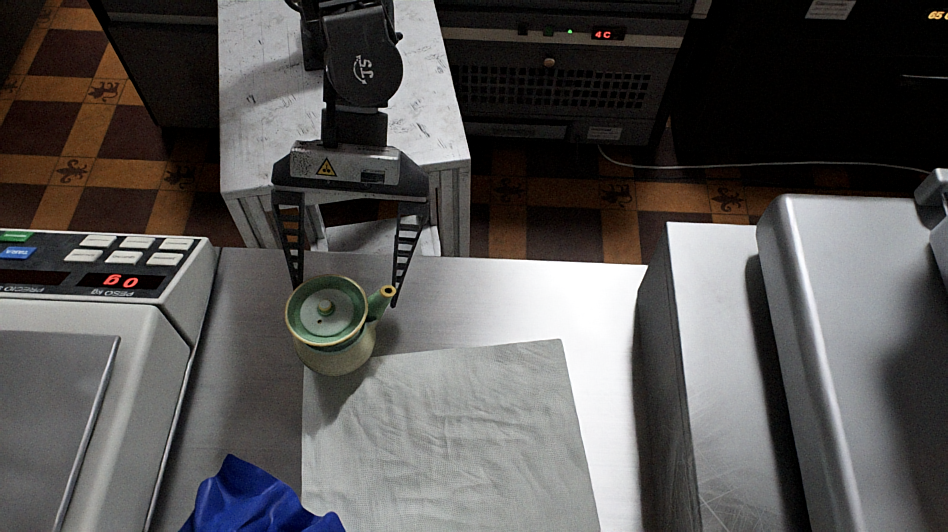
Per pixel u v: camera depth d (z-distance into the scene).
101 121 2.072
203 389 0.723
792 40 1.657
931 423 0.502
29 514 0.533
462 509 0.668
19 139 2.033
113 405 0.597
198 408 0.713
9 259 0.704
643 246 1.889
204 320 0.763
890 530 0.465
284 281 0.788
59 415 0.572
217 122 1.961
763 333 0.622
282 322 0.763
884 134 1.916
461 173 0.924
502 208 1.943
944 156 1.987
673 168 2.020
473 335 0.759
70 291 0.661
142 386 0.622
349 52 0.560
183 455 0.689
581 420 0.714
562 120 2.061
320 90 0.956
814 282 0.558
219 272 0.792
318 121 0.928
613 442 0.703
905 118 1.861
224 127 0.920
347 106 0.638
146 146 2.029
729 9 1.630
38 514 0.534
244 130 0.918
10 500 0.538
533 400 0.723
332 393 0.723
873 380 0.518
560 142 2.062
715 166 2.024
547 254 1.871
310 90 0.955
